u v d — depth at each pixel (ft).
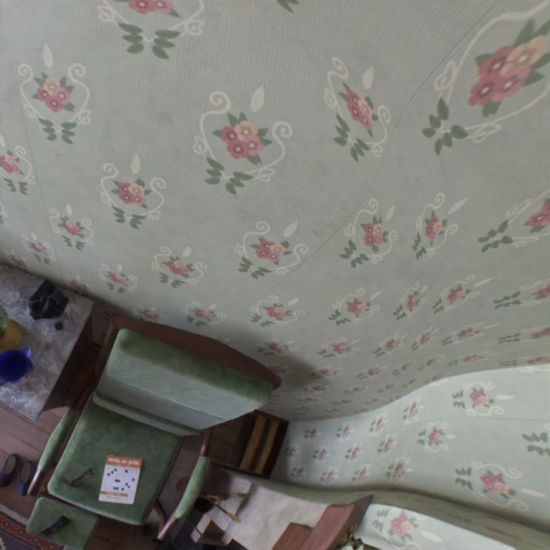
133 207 1.387
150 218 1.399
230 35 0.351
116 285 2.393
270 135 0.623
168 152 0.959
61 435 2.759
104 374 2.576
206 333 2.356
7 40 0.675
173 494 3.930
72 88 0.854
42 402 2.436
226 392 1.790
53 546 3.583
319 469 2.140
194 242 1.384
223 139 0.765
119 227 1.613
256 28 0.239
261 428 4.086
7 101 1.027
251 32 0.277
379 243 0.509
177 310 2.240
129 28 0.508
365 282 0.738
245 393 1.716
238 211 1.026
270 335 1.766
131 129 0.939
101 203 1.484
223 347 1.781
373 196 0.399
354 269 0.762
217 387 1.799
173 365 1.871
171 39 0.491
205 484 3.825
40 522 3.318
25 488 4.053
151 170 1.095
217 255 1.370
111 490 3.014
